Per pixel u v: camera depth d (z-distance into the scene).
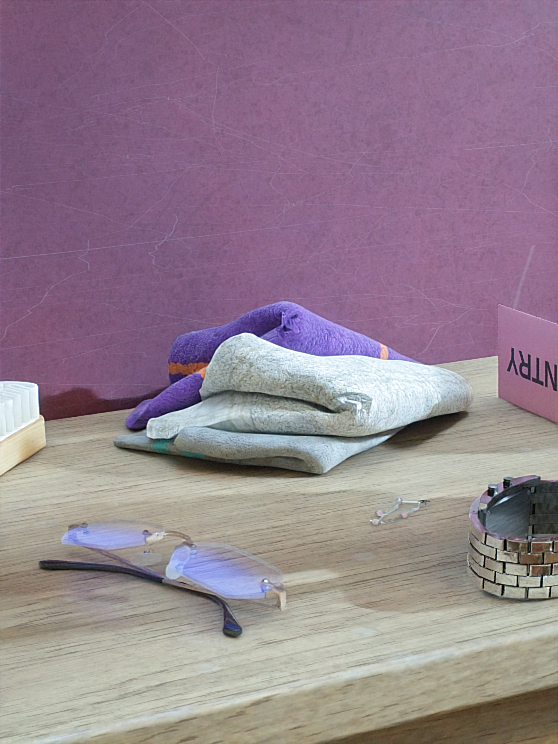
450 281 1.108
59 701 0.589
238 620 0.659
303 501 0.810
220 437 0.858
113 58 0.979
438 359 1.117
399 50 1.056
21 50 0.955
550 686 0.644
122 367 1.022
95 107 0.980
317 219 1.057
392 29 1.051
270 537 0.758
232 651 0.628
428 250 1.096
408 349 1.105
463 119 1.086
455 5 1.066
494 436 0.913
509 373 0.982
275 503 0.809
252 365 0.868
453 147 1.087
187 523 0.784
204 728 0.582
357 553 0.732
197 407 0.908
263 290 1.052
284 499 0.815
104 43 0.975
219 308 1.041
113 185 0.995
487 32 1.080
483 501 0.693
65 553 0.748
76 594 0.696
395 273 1.089
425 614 0.657
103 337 1.013
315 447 0.847
